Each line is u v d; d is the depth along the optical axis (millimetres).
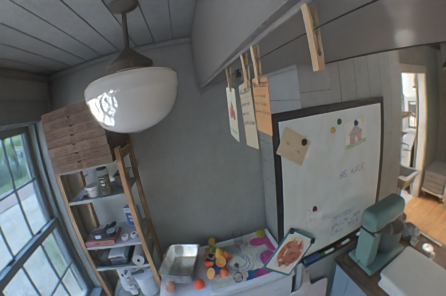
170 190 1492
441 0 113
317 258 1036
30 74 911
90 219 1407
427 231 1606
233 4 367
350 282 925
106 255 1248
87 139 922
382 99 987
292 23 291
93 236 1090
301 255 1029
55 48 793
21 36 521
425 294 457
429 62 1935
